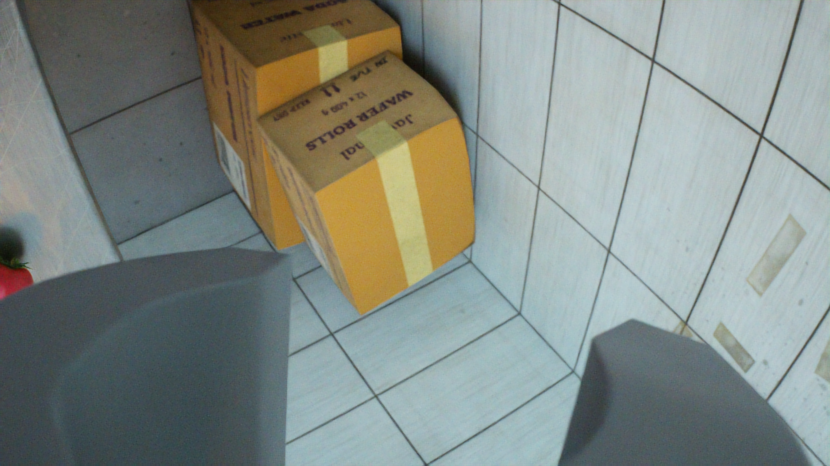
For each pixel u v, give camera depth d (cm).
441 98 94.9
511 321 118.3
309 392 110.4
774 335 65.8
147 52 113.3
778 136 55.7
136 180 129.0
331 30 100.7
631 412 5.9
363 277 103.3
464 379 110.8
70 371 5.4
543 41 81.6
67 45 103.2
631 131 74.8
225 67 105.9
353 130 93.3
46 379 5.1
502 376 110.7
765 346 67.7
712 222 68.7
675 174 71.1
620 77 72.4
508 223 109.8
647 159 74.3
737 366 73.3
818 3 45.2
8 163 23.3
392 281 108.2
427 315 120.2
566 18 75.8
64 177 25.2
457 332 117.4
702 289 74.4
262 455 10.4
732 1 53.6
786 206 58.1
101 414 6.1
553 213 96.9
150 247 134.9
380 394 109.6
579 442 7.5
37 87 22.2
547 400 107.0
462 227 109.7
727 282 70.0
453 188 101.9
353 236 96.2
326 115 96.3
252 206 123.1
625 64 70.7
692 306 77.2
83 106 112.3
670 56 64.1
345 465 101.1
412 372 112.3
